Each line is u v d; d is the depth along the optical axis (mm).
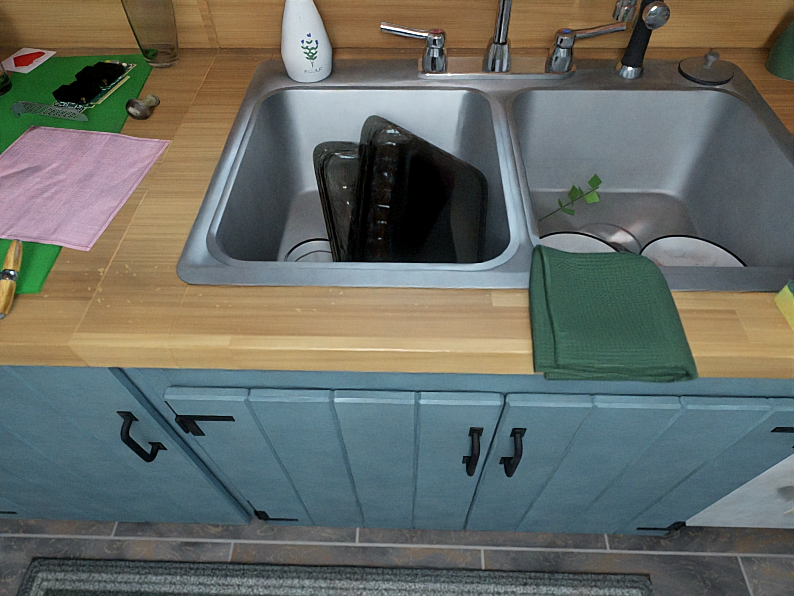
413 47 888
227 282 558
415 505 1004
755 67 833
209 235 603
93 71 810
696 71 801
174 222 623
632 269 522
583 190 928
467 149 862
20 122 756
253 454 805
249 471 869
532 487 894
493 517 1050
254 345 510
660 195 920
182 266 573
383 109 823
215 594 1167
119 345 513
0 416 716
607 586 1165
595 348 462
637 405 641
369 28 863
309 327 523
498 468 825
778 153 692
